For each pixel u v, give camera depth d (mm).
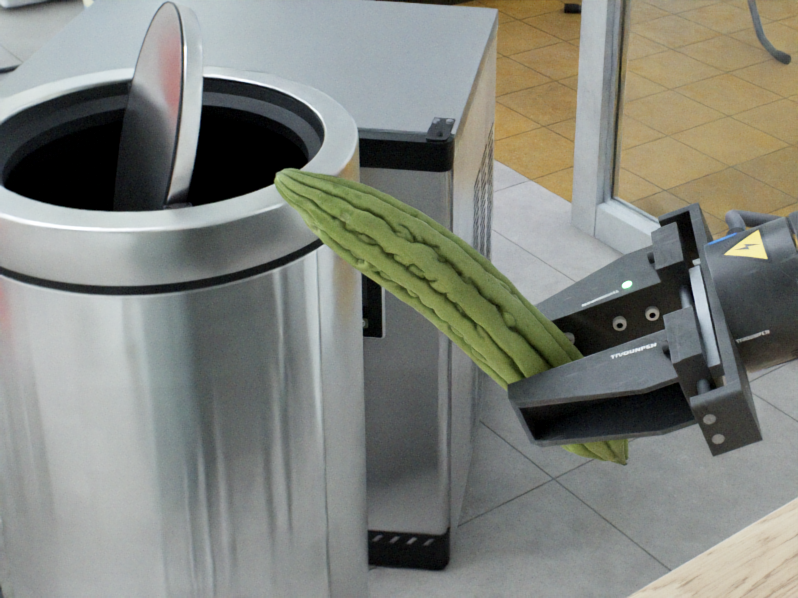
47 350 1154
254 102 1378
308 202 558
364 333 1716
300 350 1228
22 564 1305
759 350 569
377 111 1674
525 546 1926
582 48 2616
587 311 611
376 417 1771
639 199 2899
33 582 1300
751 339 566
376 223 558
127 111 1354
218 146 1451
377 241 559
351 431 1347
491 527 1958
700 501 2032
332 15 1968
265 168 1452
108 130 1405
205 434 1198
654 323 616
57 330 1142
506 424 2176
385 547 1859
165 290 1129
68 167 1400
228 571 1270
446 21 1970
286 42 1864
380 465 1804
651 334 575
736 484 2072
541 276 2593
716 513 2010
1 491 1291
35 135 1300
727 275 568
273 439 1240
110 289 1121
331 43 1869
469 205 1834
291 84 1378
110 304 1126
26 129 1297
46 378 1168
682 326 559
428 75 1785
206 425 1195
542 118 3249
